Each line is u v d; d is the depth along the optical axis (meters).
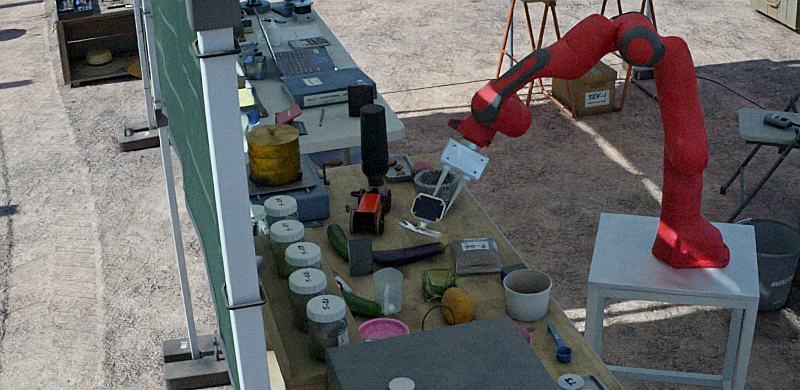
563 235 4.594
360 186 3.272
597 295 2.814
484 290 2.704
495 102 2.698
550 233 4.615
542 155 5.347
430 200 2.872
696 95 2.676
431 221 2.884
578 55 2.648
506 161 5.297
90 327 4.061
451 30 7.236
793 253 4.011
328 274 2.217
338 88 4.032
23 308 4.196
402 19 7.504
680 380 3.303
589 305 2.834
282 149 3.025
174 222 3.518
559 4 7.740
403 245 2.931
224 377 3.690
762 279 3.900
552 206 4.842
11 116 6.161
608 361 3.742
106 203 5.043
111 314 4.144
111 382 3.730
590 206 4.828
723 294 2.714
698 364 3.691
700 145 2.657
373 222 2.959
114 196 5.109
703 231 2.827
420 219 2.873
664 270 2.833
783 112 4.574
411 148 5.481
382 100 4.076
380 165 3.161
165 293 4.280
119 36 6.921
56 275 4.433
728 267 2.829
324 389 1.916
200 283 4.344
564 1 7.809
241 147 1.051
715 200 4.830
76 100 6.341
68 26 6.787
